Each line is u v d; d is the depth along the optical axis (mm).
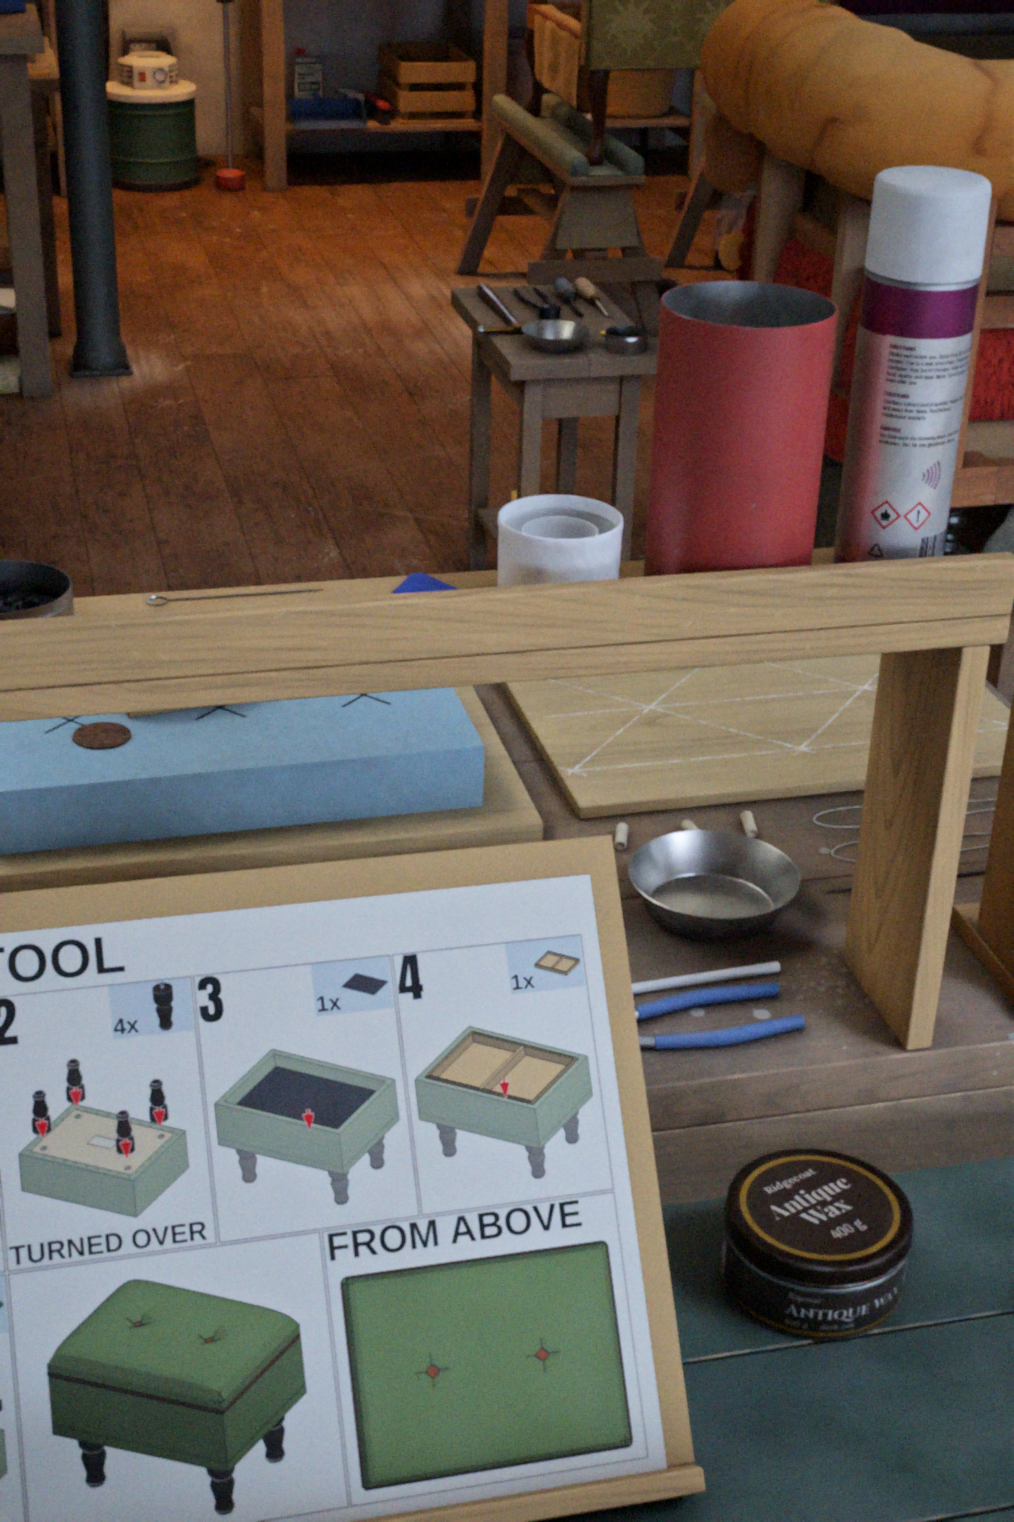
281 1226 1031
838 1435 1093
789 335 1106
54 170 7289
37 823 1469
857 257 3326
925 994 1312
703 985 1391
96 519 4383
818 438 1154
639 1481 1030
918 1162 1373
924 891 1280
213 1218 1025
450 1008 1069
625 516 3778
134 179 7023
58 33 4903
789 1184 1192
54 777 1471
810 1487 1061
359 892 1071
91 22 4883
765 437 1130
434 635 1117
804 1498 1055
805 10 3281
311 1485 1011
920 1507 1052
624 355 3612
